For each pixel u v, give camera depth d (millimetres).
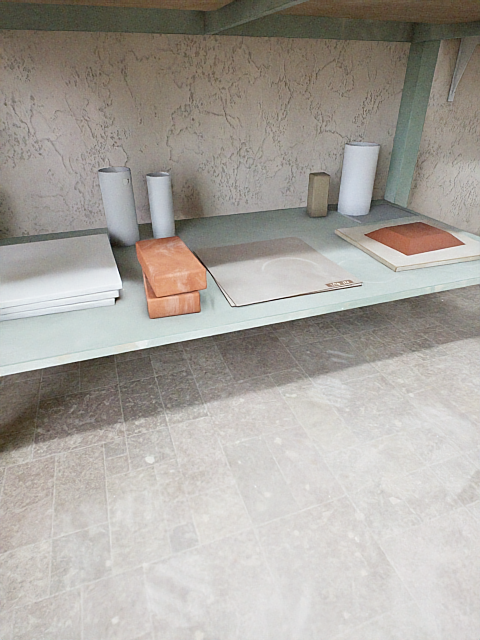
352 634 516
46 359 607
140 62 1021
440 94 1349
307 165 1313
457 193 1584
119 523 648
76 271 784
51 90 987
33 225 1122
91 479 720
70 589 563
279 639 512
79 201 1133
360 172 1172
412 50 1176
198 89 1096
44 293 704
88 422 840
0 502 680
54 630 520
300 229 1123
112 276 764
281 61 1132
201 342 1097
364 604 546
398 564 592
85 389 930
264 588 564
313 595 556
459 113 1410
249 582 571
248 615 535
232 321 696
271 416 855
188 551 609
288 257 933
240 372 984
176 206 1233
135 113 1073
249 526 644
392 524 646
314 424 835
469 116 1430
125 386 939
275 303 751
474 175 1569
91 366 1005
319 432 816
